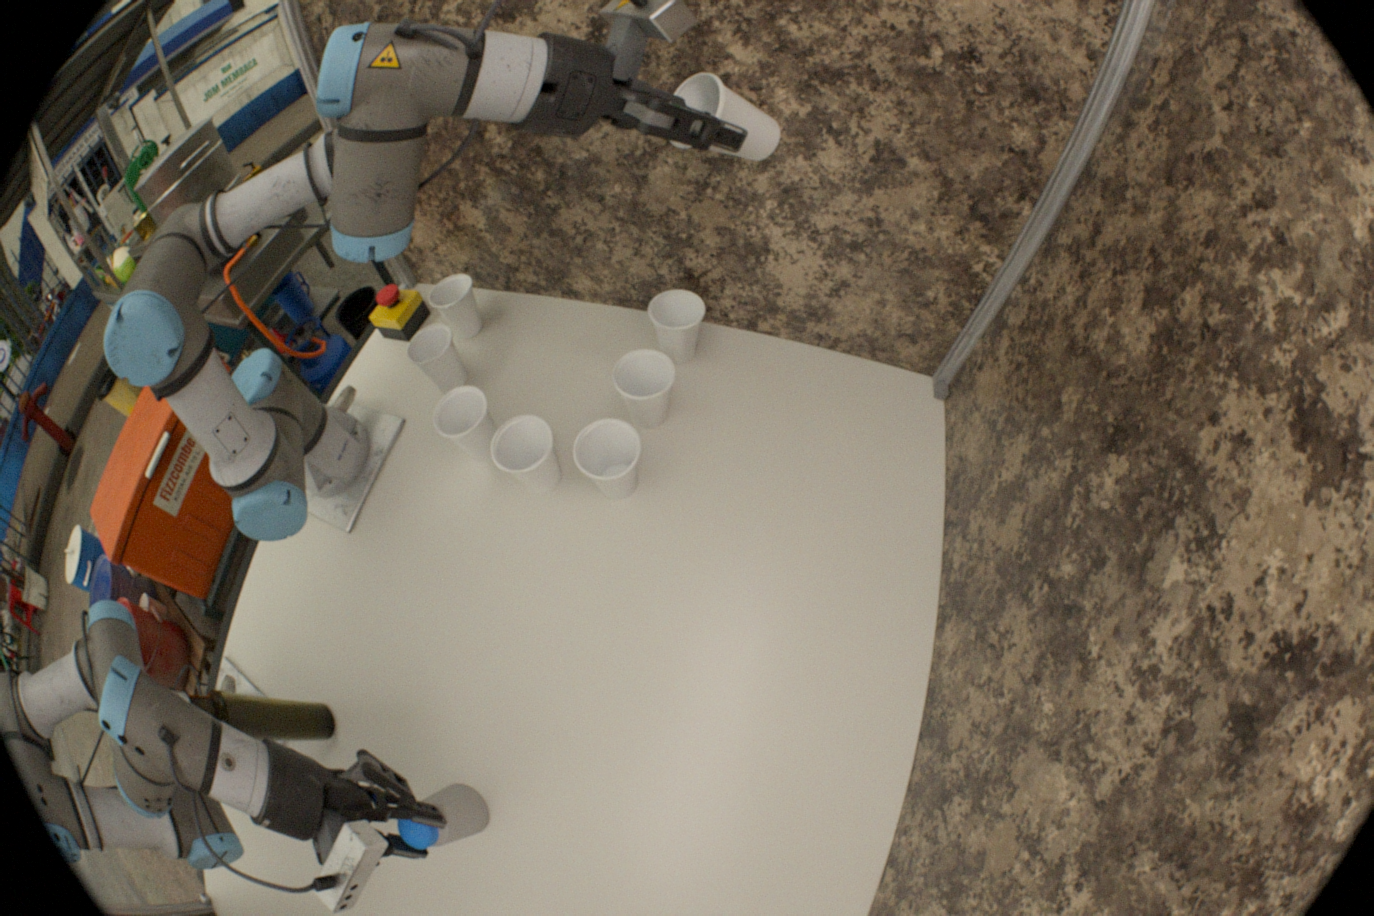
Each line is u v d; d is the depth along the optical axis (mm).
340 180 193
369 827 189
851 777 391
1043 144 288
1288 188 60
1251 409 118
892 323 561
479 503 522
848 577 492
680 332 551
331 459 478
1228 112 84
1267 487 103
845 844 355
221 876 201
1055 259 339
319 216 1059
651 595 480
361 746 375
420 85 170
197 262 188
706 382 606
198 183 540
